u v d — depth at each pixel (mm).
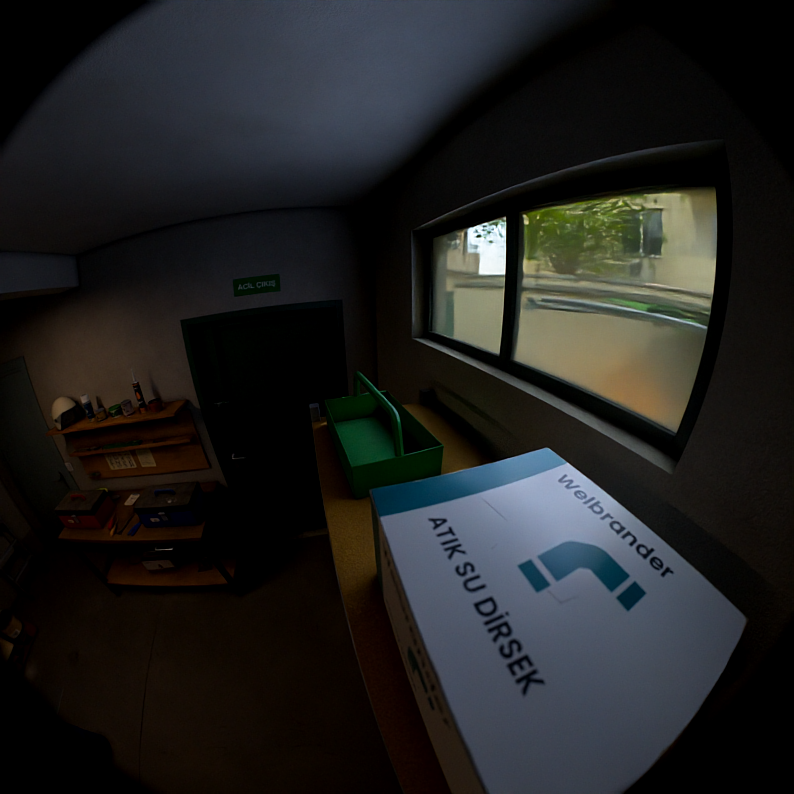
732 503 168
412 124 580
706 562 187
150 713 578
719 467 194
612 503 262
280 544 2241
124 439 1455
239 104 380
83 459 1348
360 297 1707
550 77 250
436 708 129
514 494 304
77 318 1059
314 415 957
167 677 875
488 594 188
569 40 156
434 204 820
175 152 490
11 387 891
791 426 95
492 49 240
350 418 962
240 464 1948
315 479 2265
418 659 171
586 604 157
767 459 125
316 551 2200
